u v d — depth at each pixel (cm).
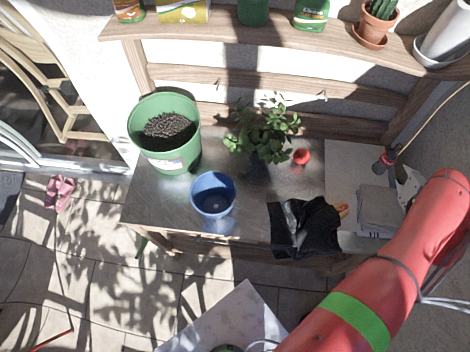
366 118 100.7
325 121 100.0
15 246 169.1
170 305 158.2
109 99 109.3
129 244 172.5
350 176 97.7
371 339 30.1
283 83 85.7
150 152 80.1
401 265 35.7
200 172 98.5
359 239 88.8
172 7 57.6
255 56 82.1
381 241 88.5
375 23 52.4
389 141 101.1
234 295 89.3
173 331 152.3
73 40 79.3
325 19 57.1
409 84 80.1
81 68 92.4
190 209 92.7
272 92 95.2
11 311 152.9
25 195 185.2
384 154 89.5
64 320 150.9
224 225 90.5
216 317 86.6
